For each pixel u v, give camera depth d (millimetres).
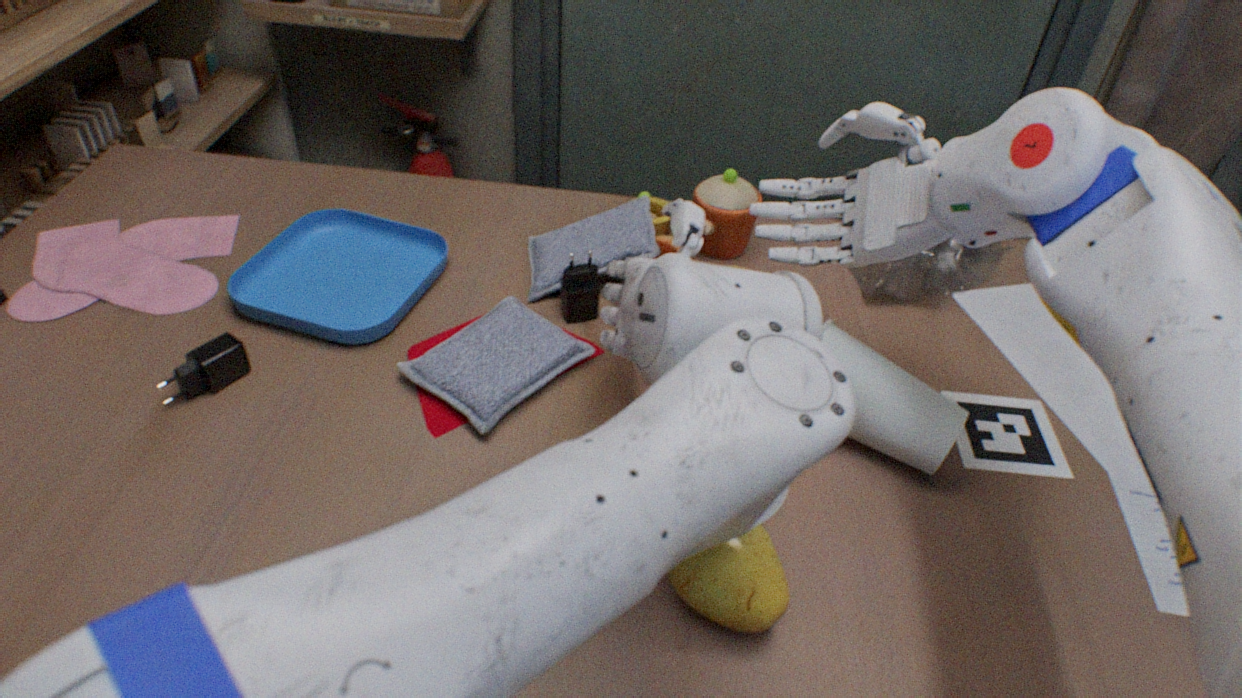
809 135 1544
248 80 1447
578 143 1600
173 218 893
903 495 672
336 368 737
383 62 1525
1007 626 586
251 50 1459
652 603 581
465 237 906
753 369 408
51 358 720
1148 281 417
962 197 544
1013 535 648
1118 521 666
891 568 617
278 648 256
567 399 728
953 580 613
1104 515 670
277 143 1577
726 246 891
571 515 332
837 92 1485
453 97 1558
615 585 337
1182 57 1333
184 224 884
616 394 737
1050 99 492
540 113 1549
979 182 527
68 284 790
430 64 1519
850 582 605
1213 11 1267
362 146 1644
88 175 949
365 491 636
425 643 278
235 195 938
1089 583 619
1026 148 499
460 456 670
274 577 272
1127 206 457
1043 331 851
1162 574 629
